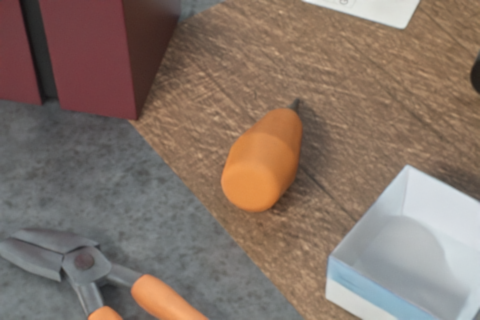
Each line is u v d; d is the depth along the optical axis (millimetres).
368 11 763
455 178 662
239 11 766
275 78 721
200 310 602
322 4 768
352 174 665
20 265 615
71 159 677
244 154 614
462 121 694
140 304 597
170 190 659
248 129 691
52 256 611
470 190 656
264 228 638
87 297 593
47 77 691
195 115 700
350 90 713
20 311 603
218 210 648
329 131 689
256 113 700
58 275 606
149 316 600
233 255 627
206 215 646
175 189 660
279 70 726
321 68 727
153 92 714
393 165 670
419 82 718
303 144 682
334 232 636
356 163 671
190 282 614
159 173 668
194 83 719
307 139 685
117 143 685
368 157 674
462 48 739
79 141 687
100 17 634
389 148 679
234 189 617
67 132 692
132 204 652
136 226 641
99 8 628
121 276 602
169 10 730
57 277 608
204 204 651
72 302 606
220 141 684
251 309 602
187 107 705
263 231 637
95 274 603
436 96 709
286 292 608
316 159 674
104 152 680
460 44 741
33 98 702
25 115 702
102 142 686
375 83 717
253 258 624
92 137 689
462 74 722
